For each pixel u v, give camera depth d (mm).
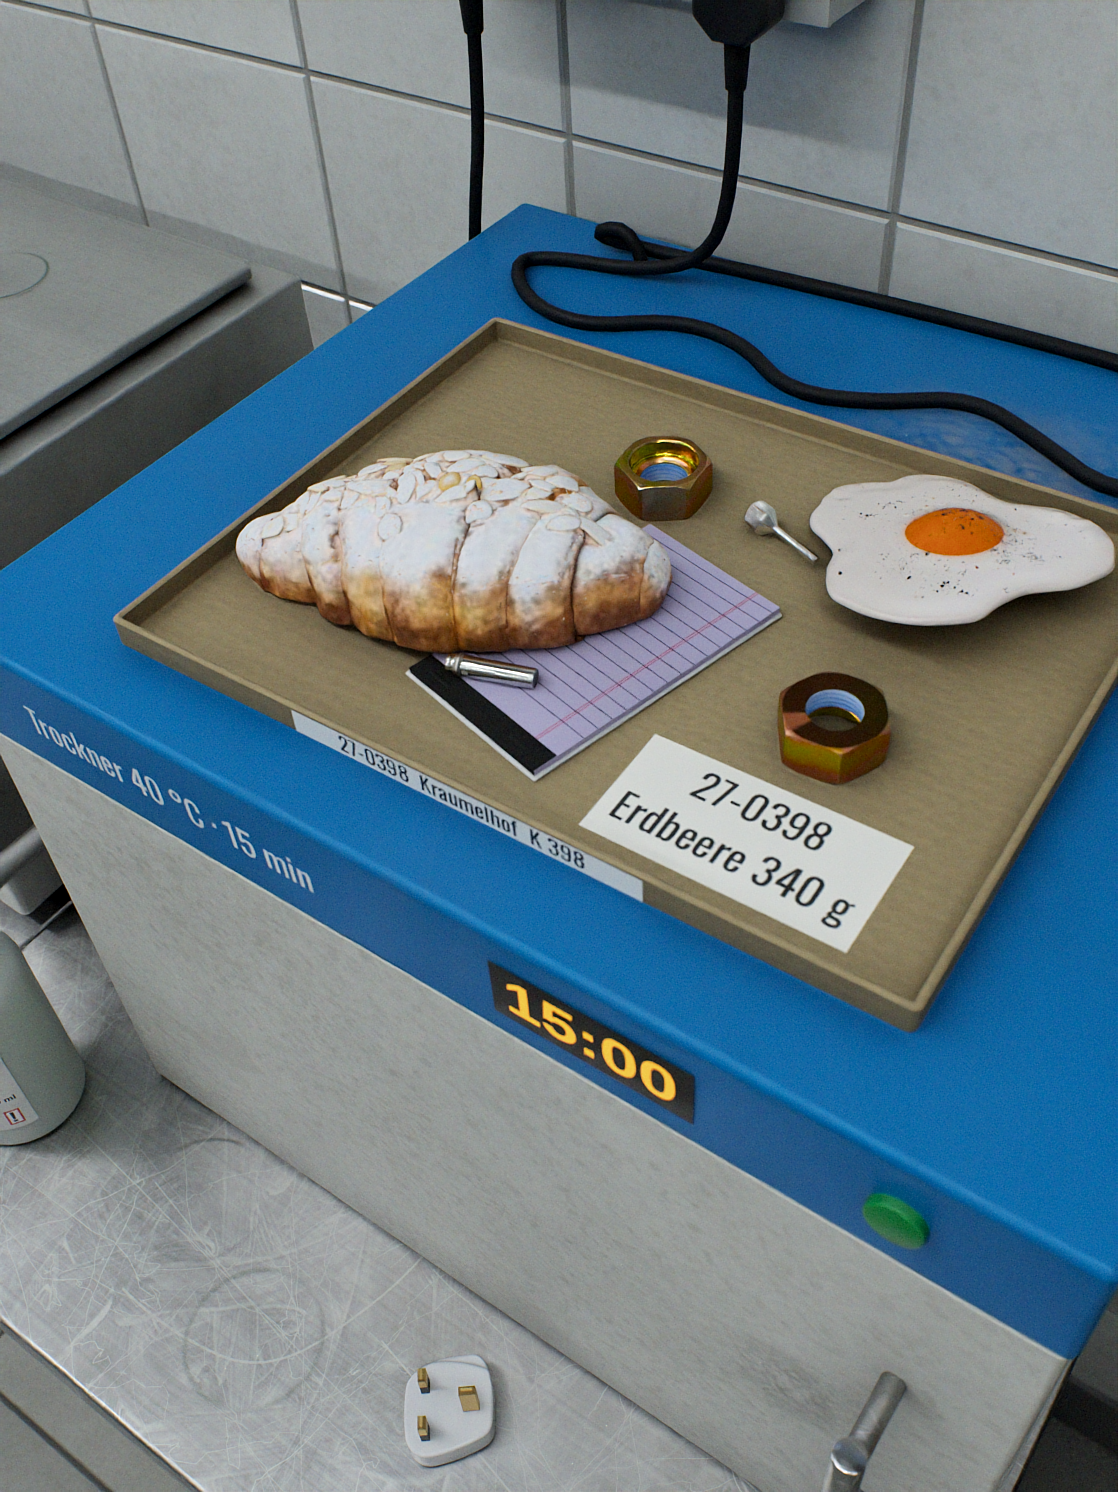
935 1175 399
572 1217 589
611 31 750
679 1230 532
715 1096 443
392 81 859
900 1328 474
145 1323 748
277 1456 699
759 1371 575
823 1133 417
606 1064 473
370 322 732
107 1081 850
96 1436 1482
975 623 547
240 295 880
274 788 514
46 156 1110
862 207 732
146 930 685
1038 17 622
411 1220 730
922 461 609
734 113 658
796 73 705
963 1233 406
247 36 905
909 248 729
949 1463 521
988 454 625
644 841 483
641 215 814
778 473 619
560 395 670
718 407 655
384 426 658
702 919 454
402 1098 620
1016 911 458
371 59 858
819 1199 445
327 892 521
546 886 476
